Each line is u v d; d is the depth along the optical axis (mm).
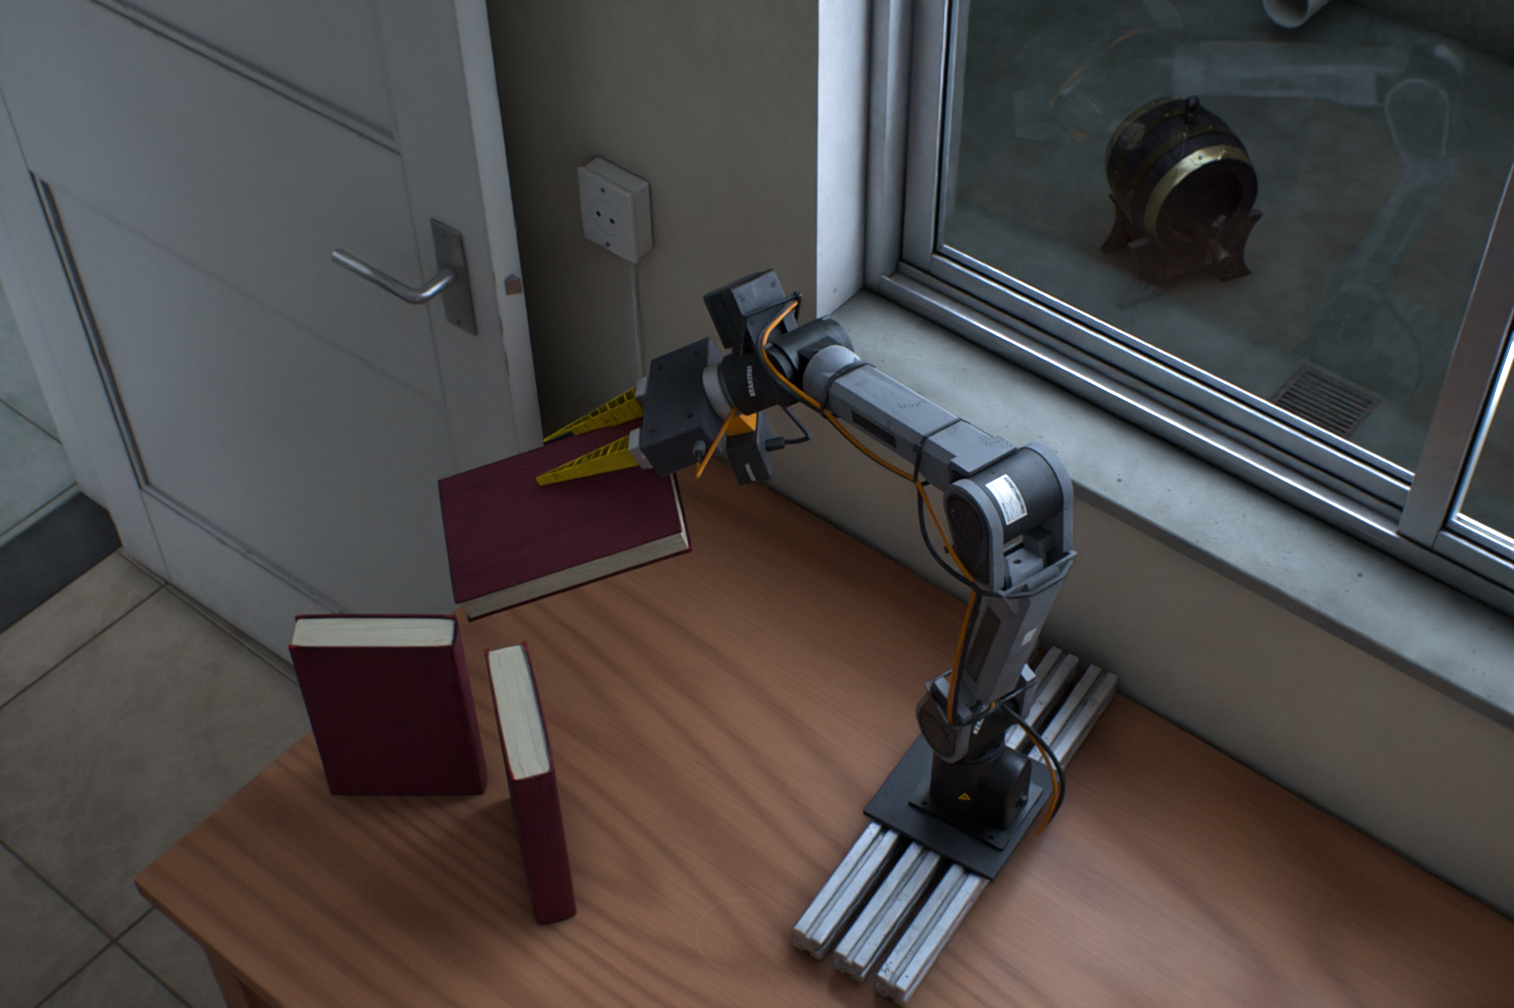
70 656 3036
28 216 2624
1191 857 1864
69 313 2732
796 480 2174
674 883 1853
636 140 2004
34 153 2499
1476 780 1754
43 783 2874
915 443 1595
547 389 2408
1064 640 2026
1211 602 1845
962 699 1719
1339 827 1884
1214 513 1805
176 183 2312
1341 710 1815
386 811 1912
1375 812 1867
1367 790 1856
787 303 1771
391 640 1771
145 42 2162
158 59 2166
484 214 1952
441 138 1919
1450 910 1822
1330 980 1775
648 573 2114
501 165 1938
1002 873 1855
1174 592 1871
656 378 1877
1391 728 1786
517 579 1845
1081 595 1964
